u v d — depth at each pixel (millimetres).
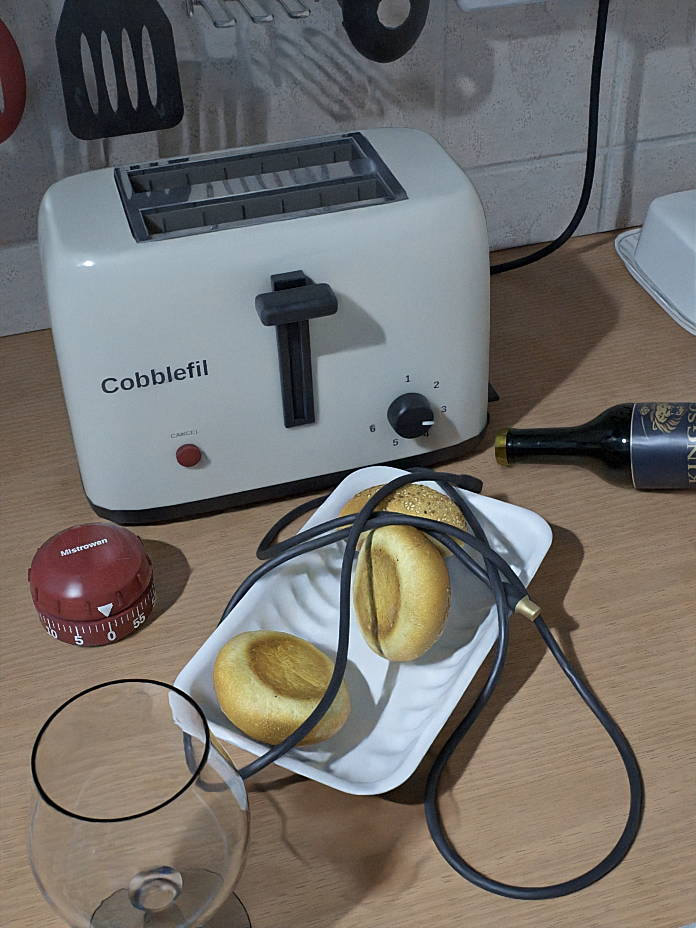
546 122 962
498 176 980
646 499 768
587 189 951
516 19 902
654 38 944
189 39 844
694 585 706
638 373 877
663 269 943
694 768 606
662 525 748
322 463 760
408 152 739
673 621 685
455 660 657
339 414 740
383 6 868
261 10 846
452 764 613
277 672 603
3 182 868
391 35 803
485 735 626
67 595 659
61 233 672
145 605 687
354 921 547
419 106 923
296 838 582
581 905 549
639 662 662
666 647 669
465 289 718
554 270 997
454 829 583
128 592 670
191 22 837
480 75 922
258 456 742
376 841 578
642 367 883
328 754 615
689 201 943
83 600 659
